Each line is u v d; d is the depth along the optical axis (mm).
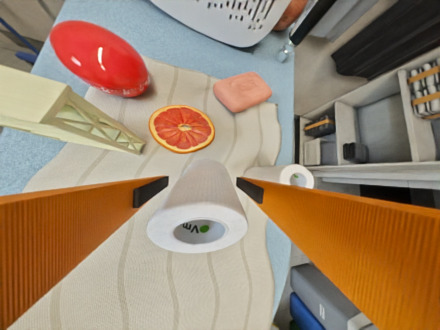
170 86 158
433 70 621
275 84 223
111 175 126
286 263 180
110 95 135
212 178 63
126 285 118
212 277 144
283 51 215
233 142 178
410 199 2124
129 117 139
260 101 180
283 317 1081
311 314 958
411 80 682
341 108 1032
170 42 168
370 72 711
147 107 146
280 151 205
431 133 719
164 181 59
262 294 160
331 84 897
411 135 643
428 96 624
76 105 56
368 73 719
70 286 106
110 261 117
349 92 932
